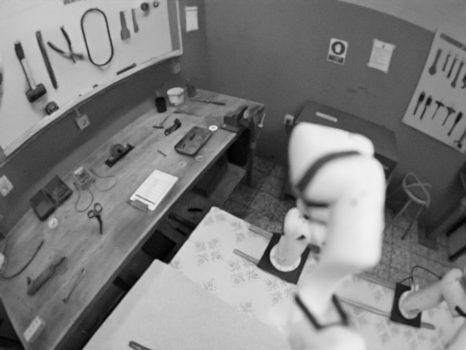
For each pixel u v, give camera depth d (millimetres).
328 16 1166
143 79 1359
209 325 636
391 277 1410
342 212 259
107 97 1153
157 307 668
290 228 583
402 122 1355
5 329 632
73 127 1007
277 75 1702
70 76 849
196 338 598
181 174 1033
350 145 352
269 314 668
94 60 939
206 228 929
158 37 1273
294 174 305
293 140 374
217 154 1142
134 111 1409
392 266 1480
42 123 742
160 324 624
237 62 1798
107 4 819
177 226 1590
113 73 1098
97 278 643
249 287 745
